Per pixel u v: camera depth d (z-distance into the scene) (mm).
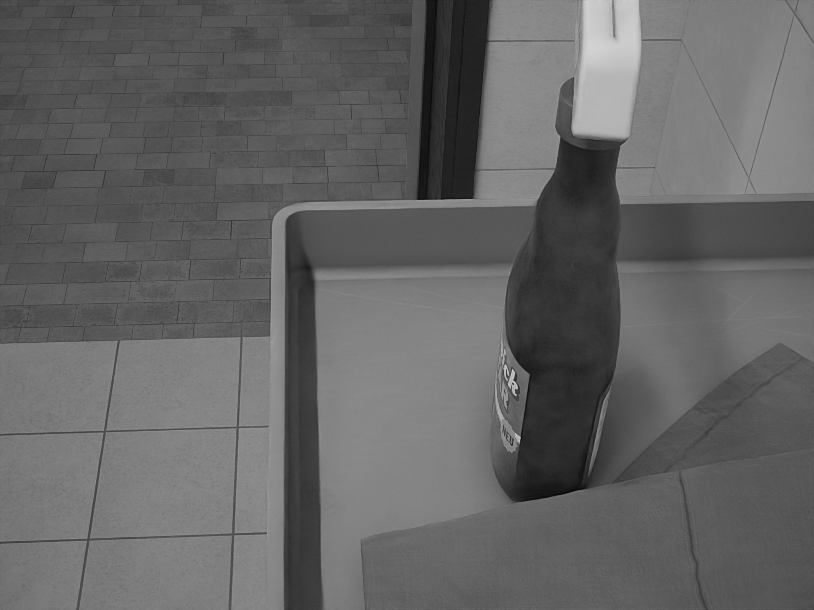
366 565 576
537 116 1570
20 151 2307
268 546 538
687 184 1499
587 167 519
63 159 2292
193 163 2294
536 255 550
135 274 2046
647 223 751
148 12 2732
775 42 1201
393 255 754
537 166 1625
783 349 718
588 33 468
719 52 1367
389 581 573
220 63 2573
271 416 597
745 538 590
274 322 648
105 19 2702
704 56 1420
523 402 572
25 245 2095
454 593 573
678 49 1515
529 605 574
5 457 1734
